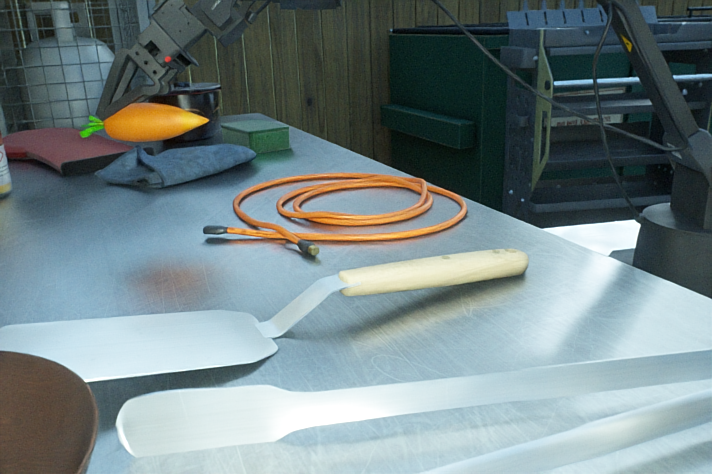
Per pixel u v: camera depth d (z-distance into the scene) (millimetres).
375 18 3564
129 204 719
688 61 2469
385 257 531
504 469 254
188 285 489
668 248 709
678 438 295
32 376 285
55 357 346
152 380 360
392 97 3644
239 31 682
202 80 3277
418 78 3340
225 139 1031
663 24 2437
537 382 317
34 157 960
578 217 2854
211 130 1096
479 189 2992
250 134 953
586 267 494
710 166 668
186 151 830
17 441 278
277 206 669
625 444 275
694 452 285
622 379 323
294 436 307
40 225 654
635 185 2767
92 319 397
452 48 3005
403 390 308
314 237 575
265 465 287
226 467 287
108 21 3024
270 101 3454
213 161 830
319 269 511
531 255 523
